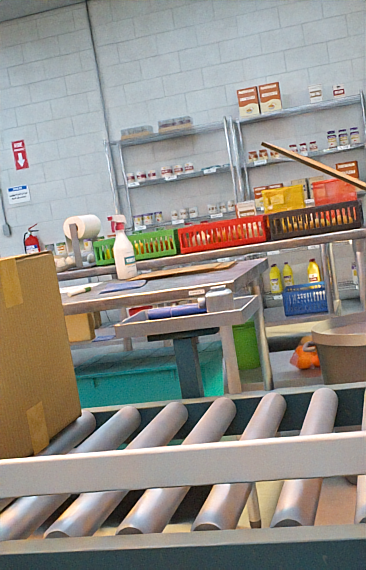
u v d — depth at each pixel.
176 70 7.697
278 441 0.701
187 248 3.608
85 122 8.010
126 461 0.740
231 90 7.598
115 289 2.688
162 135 7.658
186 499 3.000
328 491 2.851
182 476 0.728
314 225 3.450
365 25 7.204
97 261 3.723
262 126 7.581
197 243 3.594
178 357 1.215
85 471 0.752
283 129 7.537
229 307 1.252
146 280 2.799
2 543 0.753
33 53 8.026
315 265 7.423
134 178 7.772
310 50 7.358
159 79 7.752
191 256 3.577
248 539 0.673
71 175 8.141
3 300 0.982
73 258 3.998
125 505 3.041
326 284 5.260
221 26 7.522
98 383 2.792
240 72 7.549
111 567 0.703
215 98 7.648
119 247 3.153
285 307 5.540
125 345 3.777
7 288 0.995
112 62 7.840
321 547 0.652
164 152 7.860
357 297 7.625
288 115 7.504
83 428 1.171
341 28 7.260
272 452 0.703
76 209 8.188
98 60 7.872
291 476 0.702
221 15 7.506
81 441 1.245
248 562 0.670
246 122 7.612
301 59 7.391
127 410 1.181
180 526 2.750
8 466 0.772
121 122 7.918
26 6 7.655
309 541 0.653
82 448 1.012
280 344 5.854
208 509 0.738
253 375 3.805
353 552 0.645
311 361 3.720
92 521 0.794
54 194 8.221
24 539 0.812
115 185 8.041
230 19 7.491
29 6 7.671
